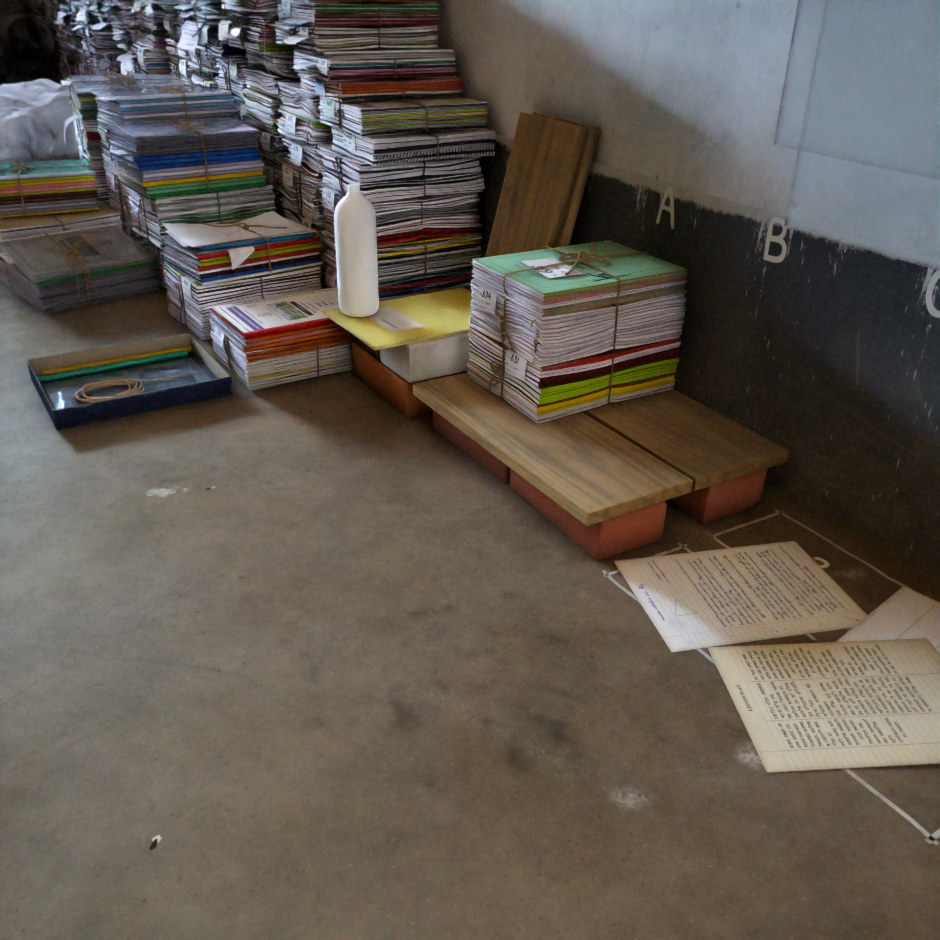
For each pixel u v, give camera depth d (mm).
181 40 2537
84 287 2304
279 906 863
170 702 1095
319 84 2038
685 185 1613
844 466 1456
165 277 2227
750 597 1304
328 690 1119
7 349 2049
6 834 927
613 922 857
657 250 1709
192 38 2464
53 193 2476
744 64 1447
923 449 1330
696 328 1668
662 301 1599
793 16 1353
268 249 2125
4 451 1632
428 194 2074
